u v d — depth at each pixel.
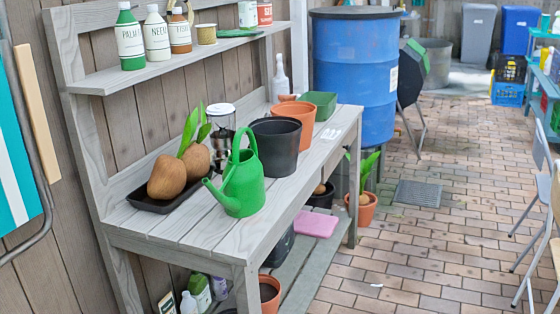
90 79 1.099
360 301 2.036
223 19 1.851
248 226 1.173
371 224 2.652
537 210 2.677
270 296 1.632
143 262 1.539
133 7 1.216
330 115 1.981
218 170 1.472
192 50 1.421
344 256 2.370
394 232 2.558
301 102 1.694
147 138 1.483
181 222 1.204
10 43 0.897
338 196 2.949
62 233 1.177
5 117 0.895
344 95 2.604
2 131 0.893
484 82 5.679
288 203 1.279
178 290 1.777
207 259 1.107
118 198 1.311
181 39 1.345
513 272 2.143
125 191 1.337
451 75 6.081
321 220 2.289
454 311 1.928
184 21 1.340
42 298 1.125
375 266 2.274
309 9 2.846
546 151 1.825
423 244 2.429
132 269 1.486
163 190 1.273
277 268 1.968
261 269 1.966
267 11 1.857
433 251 2.363
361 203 2.578
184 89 1.654
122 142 1.369
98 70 1.233
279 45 2.451
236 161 1.172
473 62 6.727
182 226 1.184
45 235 1.042
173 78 1.580
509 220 2.595
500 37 6.735
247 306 1.109
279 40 2.442
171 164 1.280
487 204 2.789
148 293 1.586
